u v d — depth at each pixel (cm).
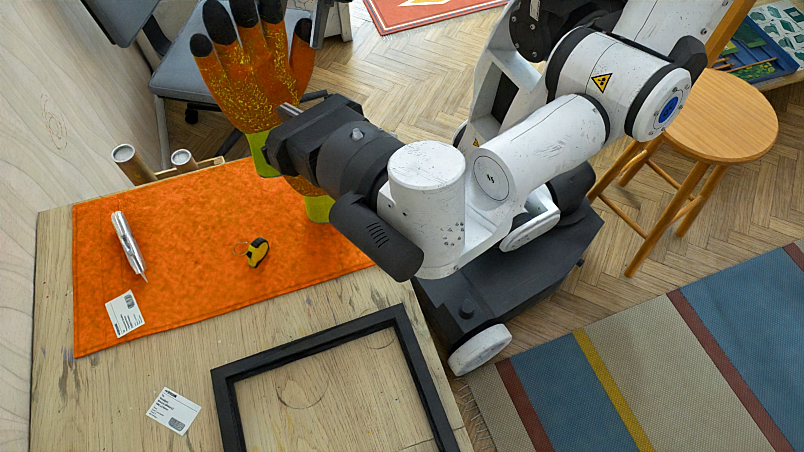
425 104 207.1
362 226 43.5
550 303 163.0
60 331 81.7
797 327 157.3
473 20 232.8
